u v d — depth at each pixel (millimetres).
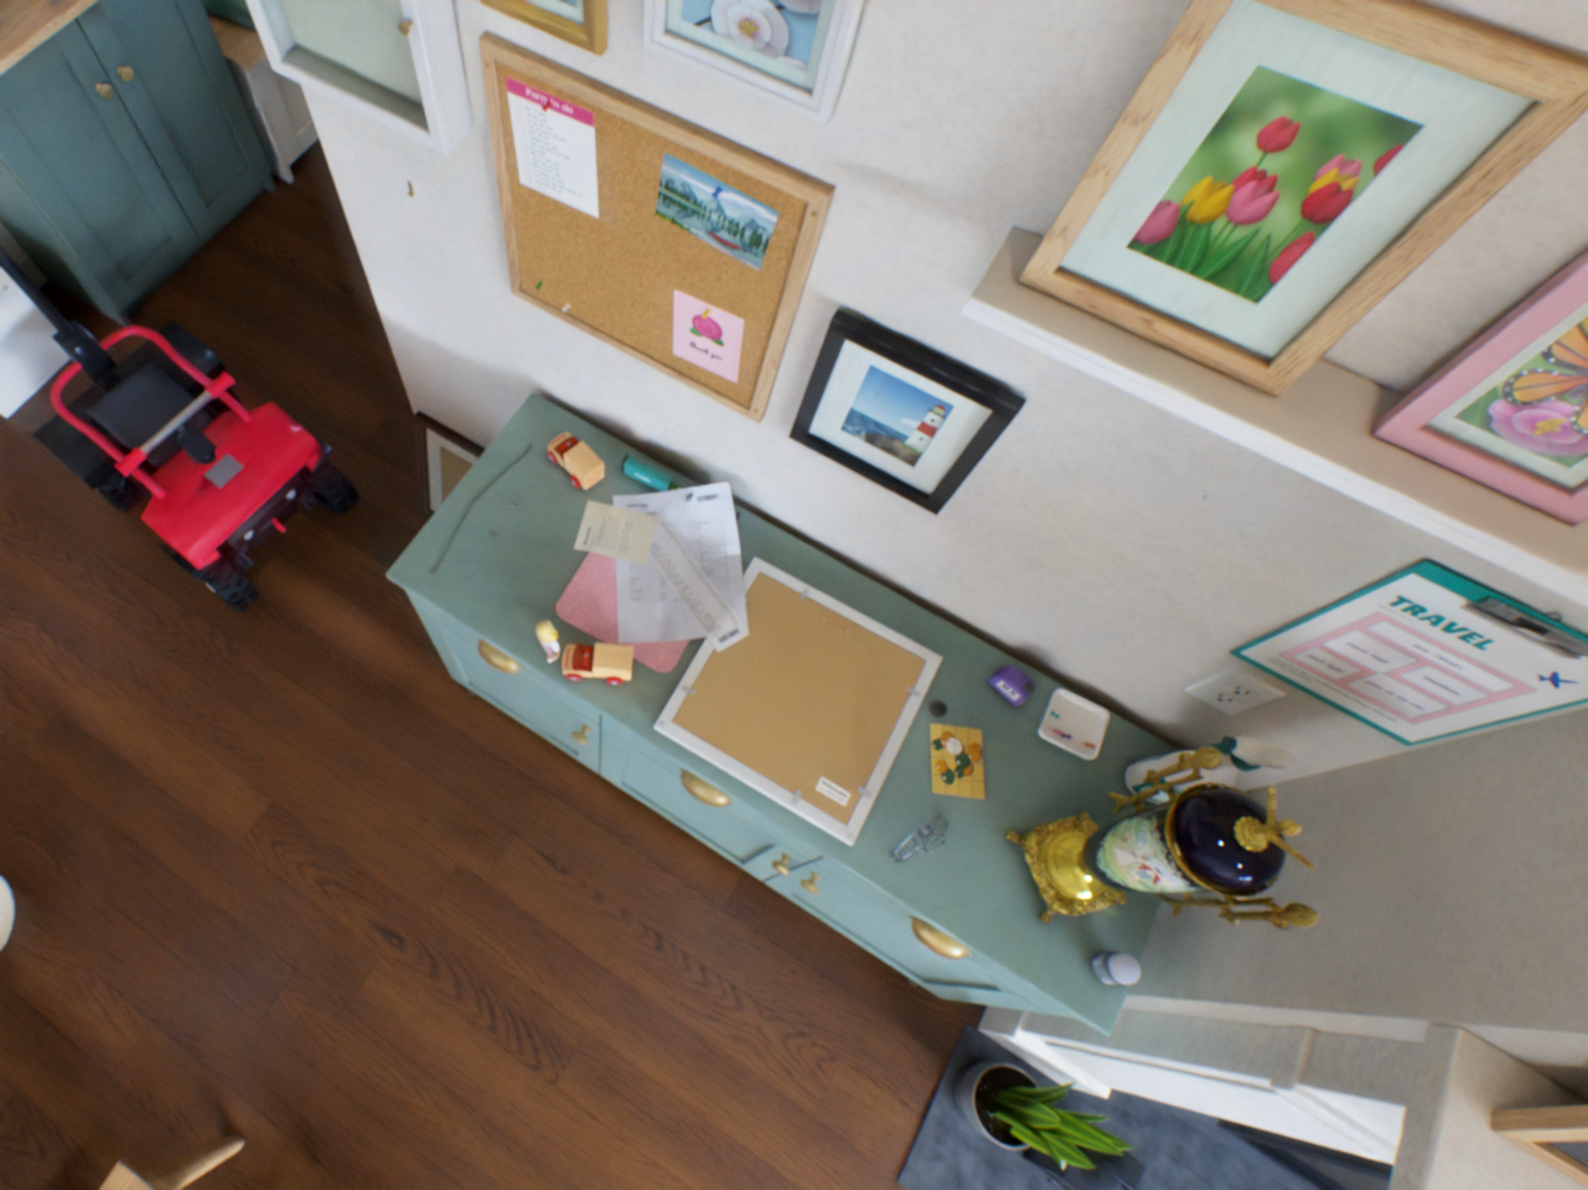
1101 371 826
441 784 2219
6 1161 1909
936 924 1344
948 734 1456
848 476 1396
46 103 2199
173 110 2511
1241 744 1180
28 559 2477
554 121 1119
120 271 2634
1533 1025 828
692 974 2041
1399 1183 865
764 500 1602
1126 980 1255
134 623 2398
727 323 1242
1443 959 954
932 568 1469
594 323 1432
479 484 1654
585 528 1615
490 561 1591
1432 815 1076
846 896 1654
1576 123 596
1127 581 1221
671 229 1156
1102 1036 1546
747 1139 1911
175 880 2134
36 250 2665
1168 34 687
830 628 1513
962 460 1175
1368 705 1139
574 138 1123
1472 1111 867
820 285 1105
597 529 1613
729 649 1500
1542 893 891
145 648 2369
